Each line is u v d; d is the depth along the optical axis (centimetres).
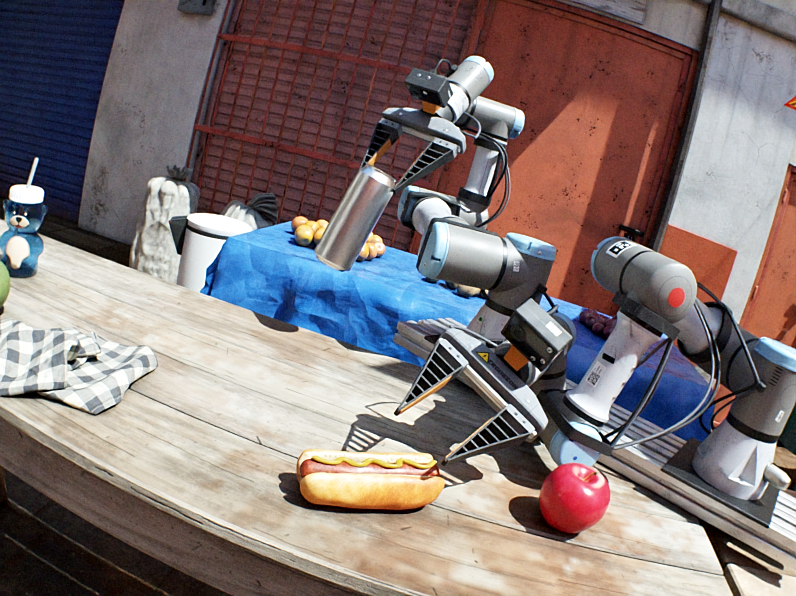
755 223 298.7
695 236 308.0
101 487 51.3
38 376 53.8
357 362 91.0
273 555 46.4
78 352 60.8
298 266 194.2
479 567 49.8
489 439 58.0
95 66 368.0
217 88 358.1
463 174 333.9
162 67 349.2
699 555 57.5
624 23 291.1
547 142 320.0
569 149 318.4
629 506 66.8
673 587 50.8
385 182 85.9
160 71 350.1
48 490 53.6
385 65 324.0
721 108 288.3
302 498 53.6
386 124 93.8
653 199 313.4
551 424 67.0
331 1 334.4
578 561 53.5
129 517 51.4
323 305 194.1
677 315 60.8
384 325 190.5
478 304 200.8
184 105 352.3
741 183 295.6
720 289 311.2
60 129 385.4
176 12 338.5
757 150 288.6
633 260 65.3
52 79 377.7
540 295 92.5
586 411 64.2
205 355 77.8
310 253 207.1
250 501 50.8
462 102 93.7
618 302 65.5
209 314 92.9
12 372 54.9
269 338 90.5
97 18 359.3
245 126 349.7
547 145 320.4
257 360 81.2
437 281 218.2
